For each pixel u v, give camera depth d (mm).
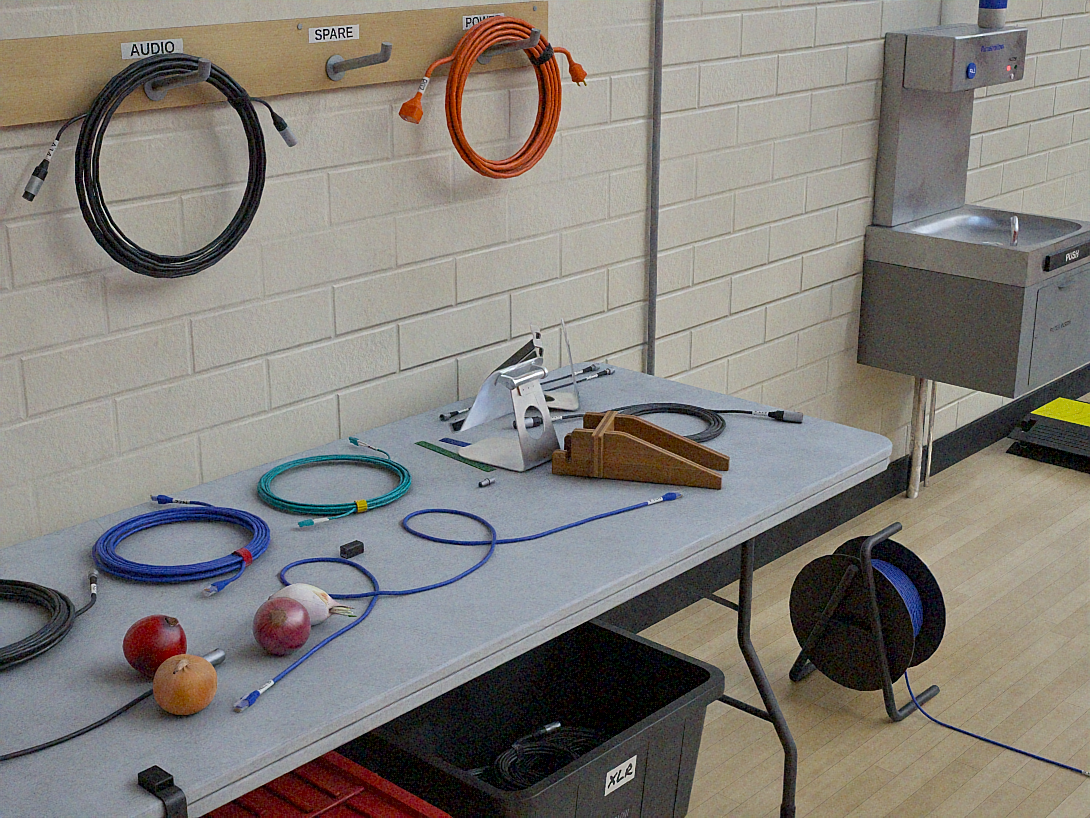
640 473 2582
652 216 3361
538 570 2252
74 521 2449
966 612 3779
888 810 2964
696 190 3485
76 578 2224
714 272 3606
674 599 3757
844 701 3363
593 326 3316
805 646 3366
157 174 2425
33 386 2343
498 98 2952
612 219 3285
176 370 2532
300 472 2630
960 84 3878
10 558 2290
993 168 4549
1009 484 4595
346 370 2812
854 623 3296
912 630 3198
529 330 3164
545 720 3086
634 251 3365
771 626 3706
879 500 4440
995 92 4455
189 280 2513
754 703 3354
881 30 3922
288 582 2199
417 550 2320
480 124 2931
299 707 1873
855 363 4191
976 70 3924
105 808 1667
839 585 3265
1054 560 4074
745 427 2854
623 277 3356
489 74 2920
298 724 1835
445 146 2875
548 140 2965
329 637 2037
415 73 2756
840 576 3291
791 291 3873
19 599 2143
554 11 3015
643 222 3367
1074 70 4814
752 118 3586
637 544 2342
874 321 4124
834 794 3017
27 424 2349
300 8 2561
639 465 2578
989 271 3863
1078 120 4916
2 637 2048
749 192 3642
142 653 1906
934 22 4111
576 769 2548
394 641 2038
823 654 3373
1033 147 4717
